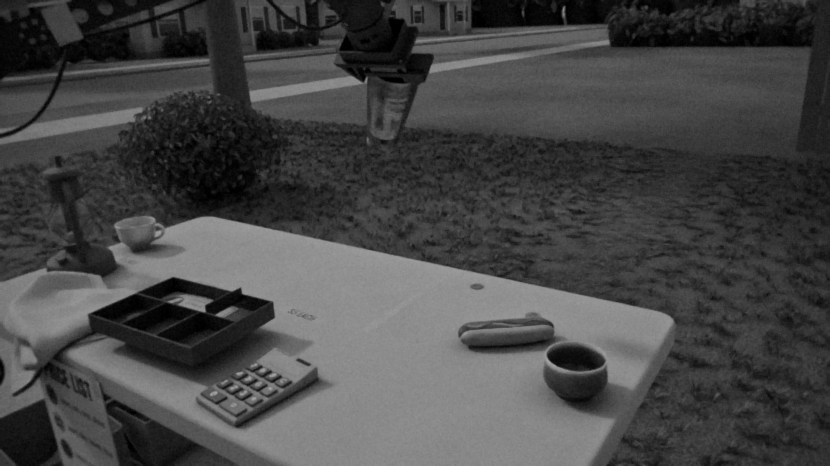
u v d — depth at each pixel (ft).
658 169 16.543
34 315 3.478
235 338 3.051
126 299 3.376
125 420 5.927
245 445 2.458
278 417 2.610
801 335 7.761
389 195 14.761
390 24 2.778
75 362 3.152
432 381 2.830
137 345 3.033
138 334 2.998
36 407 5.925
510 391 2.730
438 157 18.848
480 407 2.626
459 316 3.438
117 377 2.962
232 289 3.907
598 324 3.286
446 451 2.365
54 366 3.304
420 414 2.595
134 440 5.946
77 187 4.076
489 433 2.459
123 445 5.535
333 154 19.634
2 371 2.312
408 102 3.006
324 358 3.060
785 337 7.749
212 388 2.744
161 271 4.242
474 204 13.756
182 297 3.537
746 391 6.686
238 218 13.513
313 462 2.333
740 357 7.356
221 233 4.980
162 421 2.790
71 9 2.063
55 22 2.050
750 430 6.132
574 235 11.827
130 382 2.911
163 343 2.910
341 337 3.258
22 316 3.426
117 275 4.202
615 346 3.062
